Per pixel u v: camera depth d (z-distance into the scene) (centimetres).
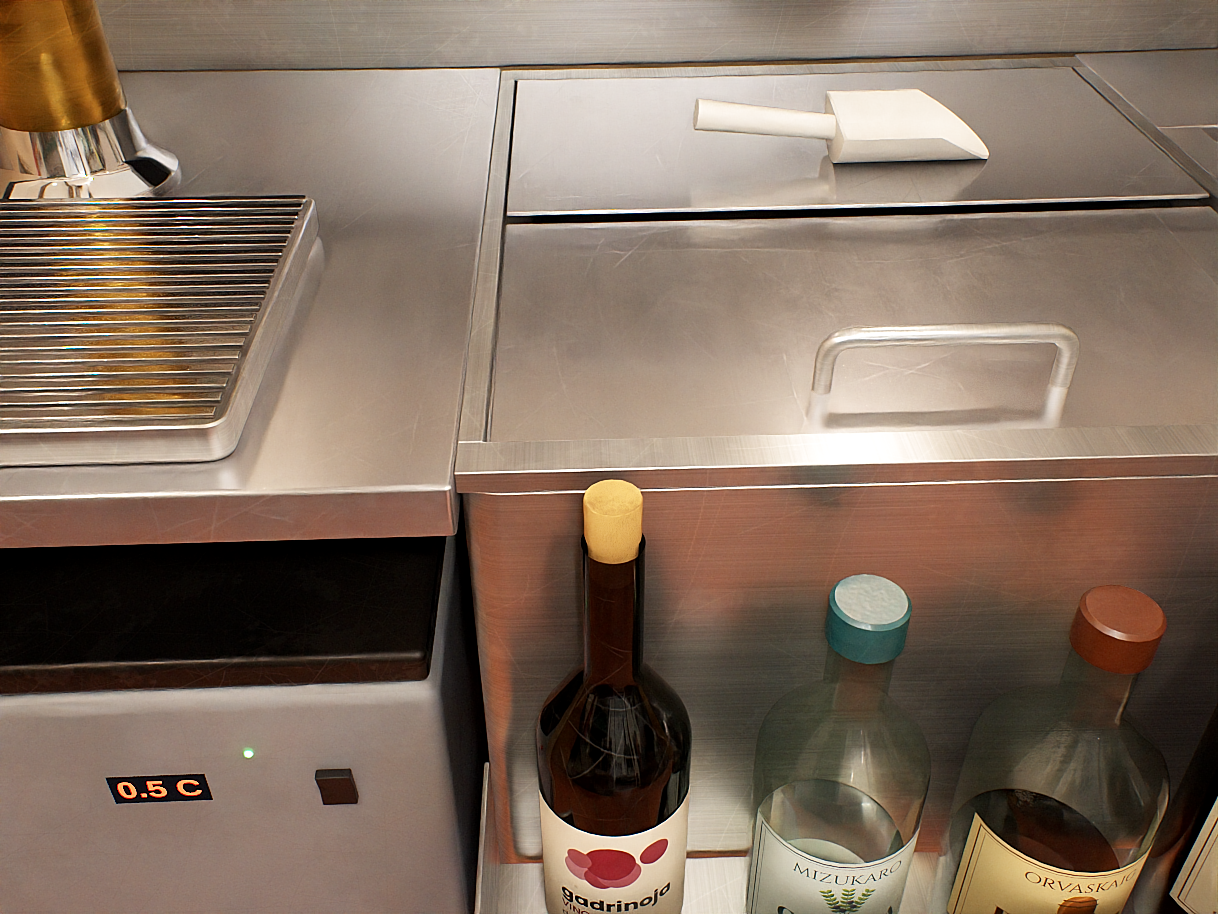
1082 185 75.3
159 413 50.8
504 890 67.5
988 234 71.1
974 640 58.7
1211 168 77.2
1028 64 94.6
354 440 53.3
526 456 52.1
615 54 95.3
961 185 75.6
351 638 67.2
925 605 57.1
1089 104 87.1
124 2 91.9
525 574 55.0
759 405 56.3
